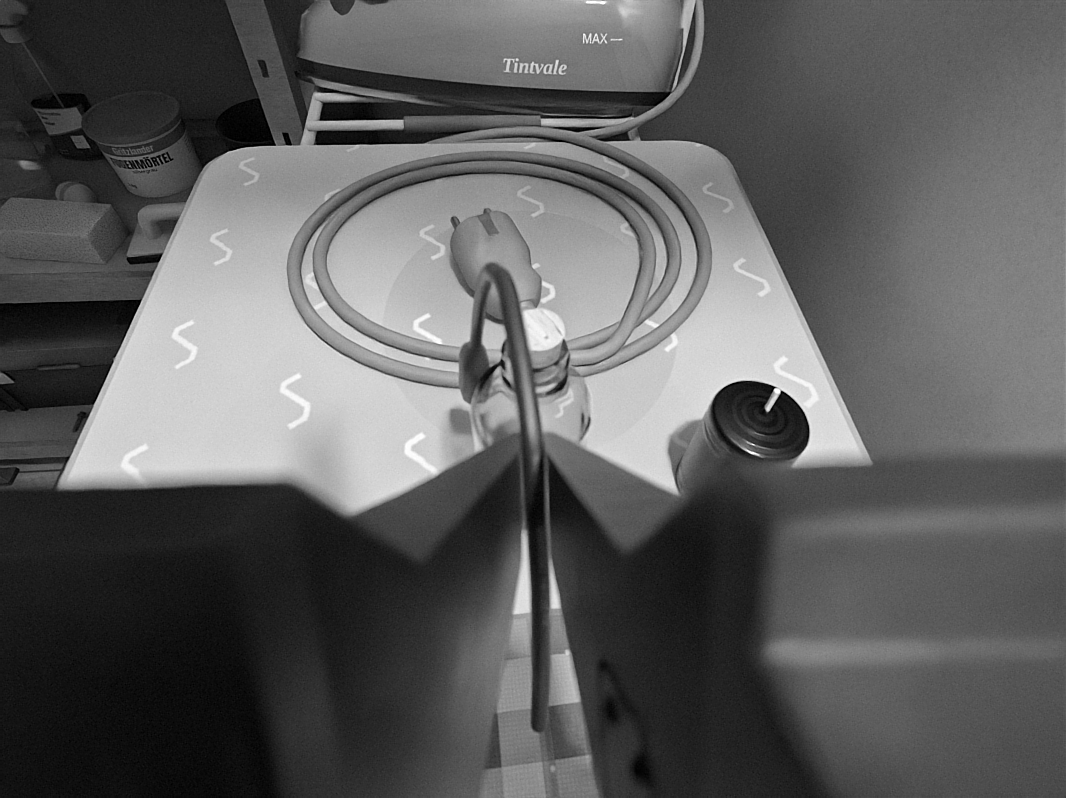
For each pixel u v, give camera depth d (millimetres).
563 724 187
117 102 843
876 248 318
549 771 180
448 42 399
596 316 298
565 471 75
